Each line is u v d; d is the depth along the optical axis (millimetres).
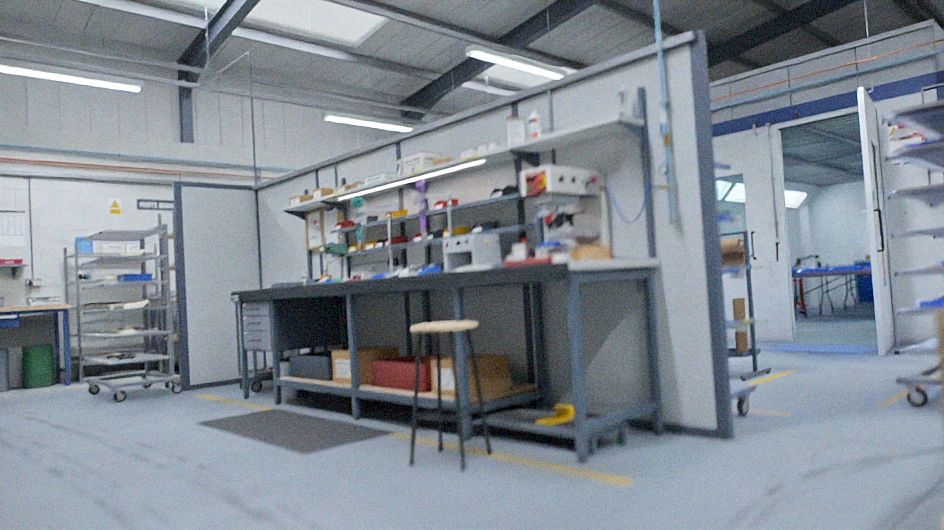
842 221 13553
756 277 7500
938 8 11478
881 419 3415
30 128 7719
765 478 2558
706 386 3249
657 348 3398
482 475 2832
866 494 2312
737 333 5156
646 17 10091
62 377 7774
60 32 8101
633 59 3476
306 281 5793
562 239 3890
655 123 3424
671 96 3354
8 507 2780
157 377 6364
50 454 3780
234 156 9379
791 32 11616
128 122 8564
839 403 3878
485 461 3057
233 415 4722
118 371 7851
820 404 3882
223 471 3162
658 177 3418
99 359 6187
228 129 9470
